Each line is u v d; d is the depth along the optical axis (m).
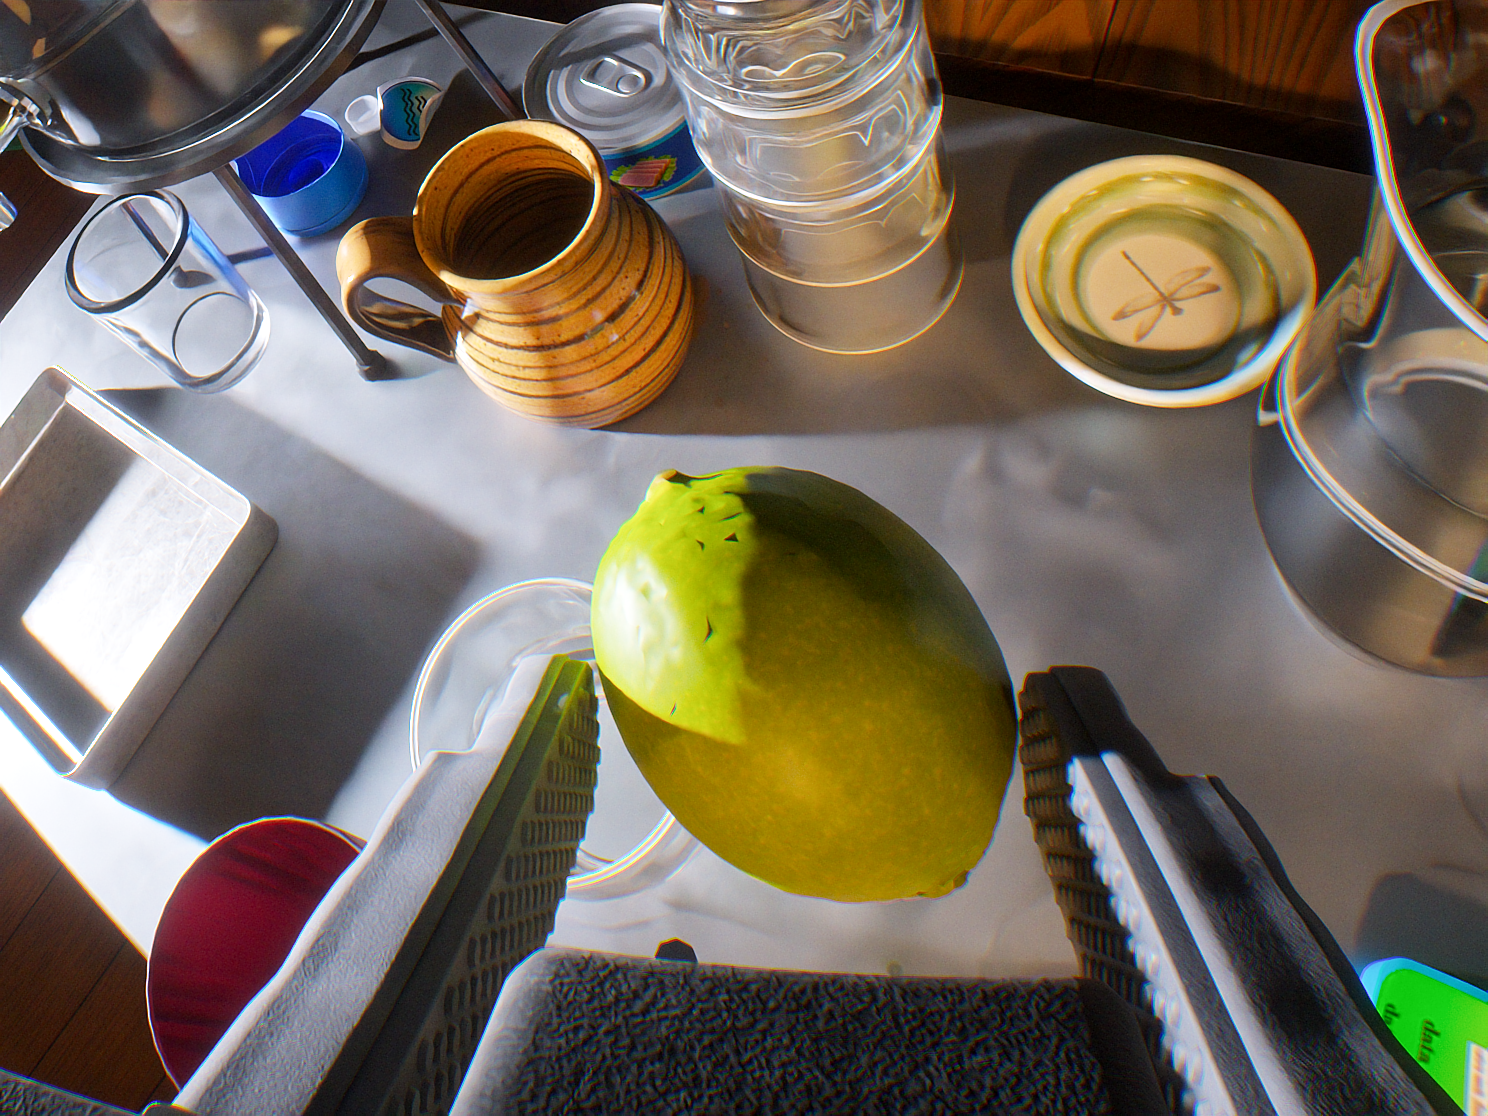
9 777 0.447
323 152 0.609
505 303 0.388
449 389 0.475
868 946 0.273
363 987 0.093
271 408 0.515
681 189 0.483
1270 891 0.079
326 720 0.402
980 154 0.421
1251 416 0.309
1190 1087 0.064
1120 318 0.345
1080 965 0.102
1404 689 0.236
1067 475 0.331
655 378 0.405
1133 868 0.091
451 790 0.130
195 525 0.489
